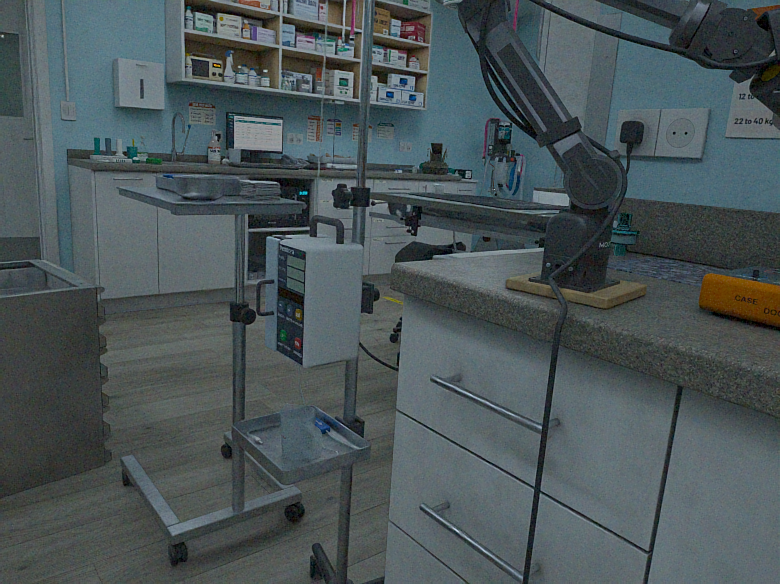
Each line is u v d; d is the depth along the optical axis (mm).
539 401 715
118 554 1581
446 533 870
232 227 4065
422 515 910
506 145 5788
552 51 1337
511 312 705
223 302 4181
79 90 3892
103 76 3960
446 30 5630
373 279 4990
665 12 650
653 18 670
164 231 3791
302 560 1603
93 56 3900
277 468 1037
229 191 1622
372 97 4941
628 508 635
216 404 2534
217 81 4216
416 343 884
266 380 2829
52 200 3916
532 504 666
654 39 1090
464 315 801
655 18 667
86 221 3660
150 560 1566
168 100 4243
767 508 527
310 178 4376
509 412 704
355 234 1137
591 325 622
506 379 753
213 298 4157
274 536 1695
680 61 1057
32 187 4858
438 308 840
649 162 1118
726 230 1006
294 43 4500
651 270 934
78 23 3810
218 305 4096
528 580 686
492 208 2609
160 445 2164
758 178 977
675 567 599
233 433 1176
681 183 1075
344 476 1247
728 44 635
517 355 736
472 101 6019
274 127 4644
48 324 1794
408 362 903
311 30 4762
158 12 4083
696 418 570
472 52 5884
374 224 4795
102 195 3526
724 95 1006
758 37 628
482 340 780
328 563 1436
